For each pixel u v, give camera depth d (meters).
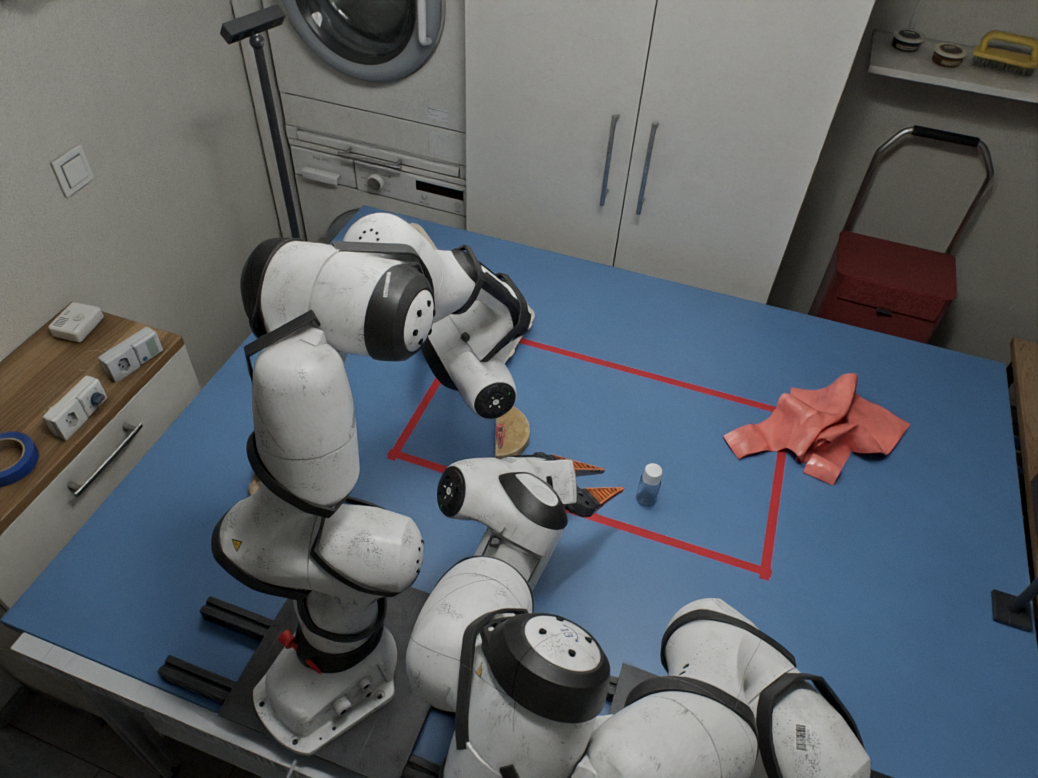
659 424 1.630
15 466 1.437
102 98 1.718
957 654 1.304
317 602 1.033
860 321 2.349
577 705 0.624
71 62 1.618
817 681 0.844
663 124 1.787
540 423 1.622
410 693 1.194
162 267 2.055
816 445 1.548
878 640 1.316
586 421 1.629
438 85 2.032
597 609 1.339
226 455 1.539
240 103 2.169
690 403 1.674
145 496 1.467
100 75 1.696
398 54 1.966
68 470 1.511
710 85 1.688
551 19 1.714
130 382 1.623
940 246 2.473
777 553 1.426
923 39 1.997
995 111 2.156
